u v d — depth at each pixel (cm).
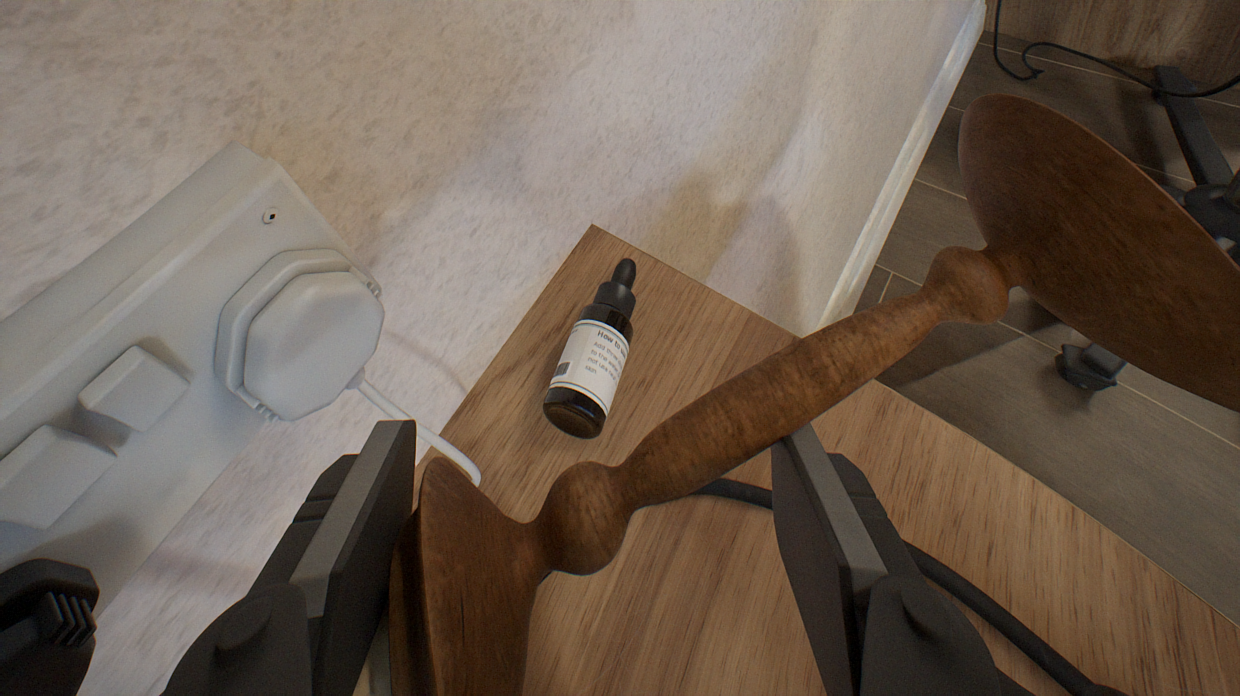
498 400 41.9
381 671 12.6
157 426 24.3
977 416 106.6
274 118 28.0
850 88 92.6
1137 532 98.1
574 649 34.0
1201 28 132.9
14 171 22.2
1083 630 32.3
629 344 41.0
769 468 36.7
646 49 49.3
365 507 11.9
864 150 106.7
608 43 45.3
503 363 43.4
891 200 124.9
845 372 14.0
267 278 25.0
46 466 21.6
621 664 33.4
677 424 13.9
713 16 56.3
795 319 98.2
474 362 42.3
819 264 101.6
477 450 40.2
